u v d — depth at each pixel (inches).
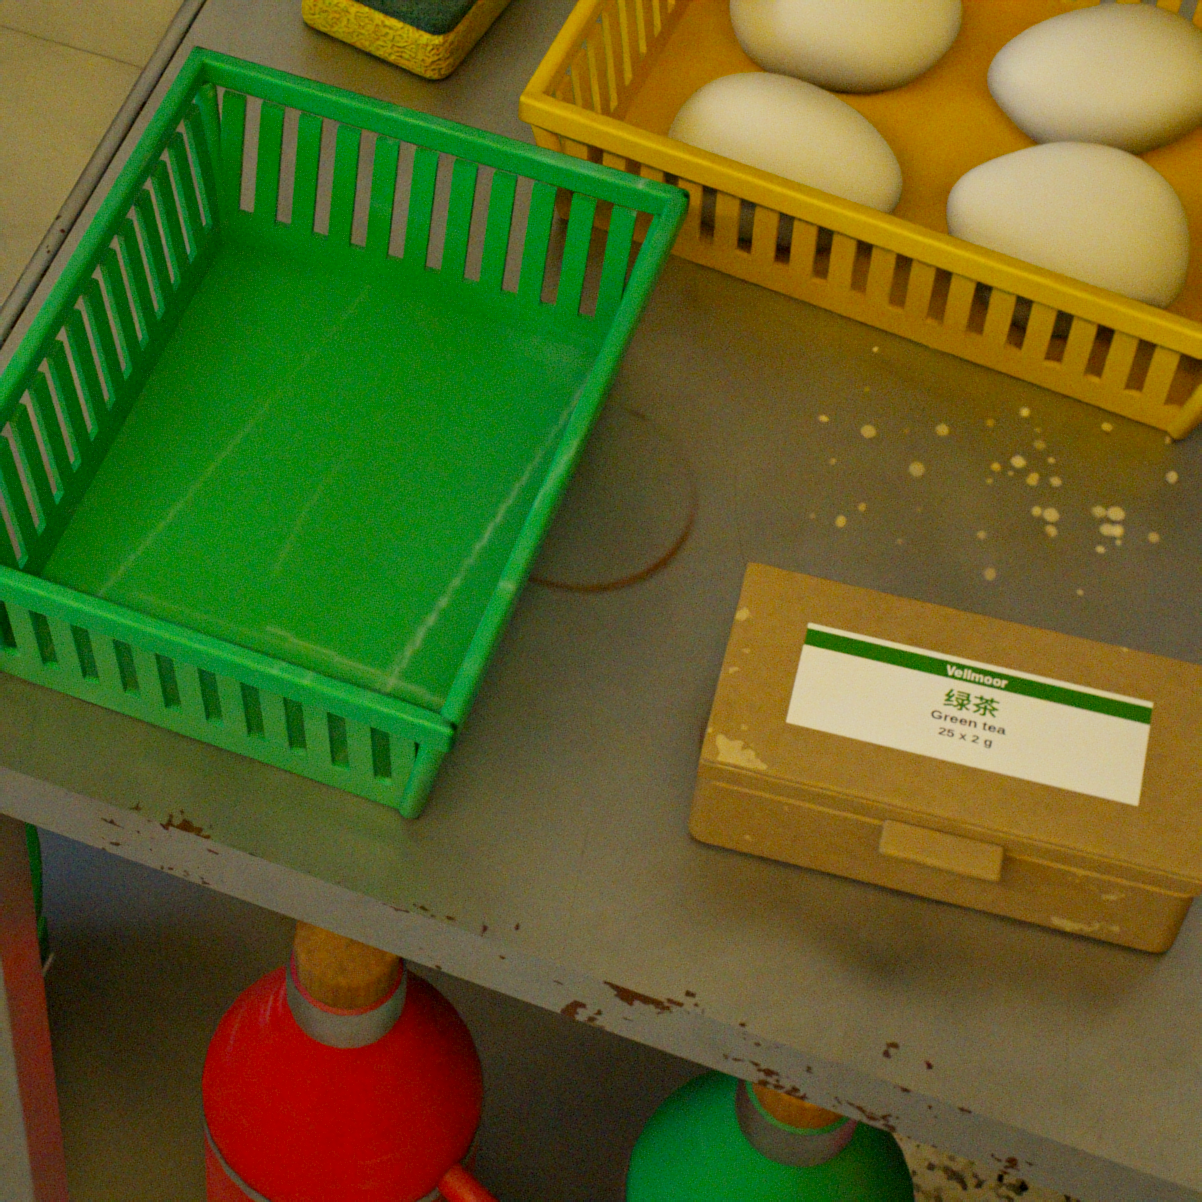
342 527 42.50
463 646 41.35
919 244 42.22
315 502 42.75
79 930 76.74
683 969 38.71
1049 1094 37.71
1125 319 41.51
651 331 44.73
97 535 42.43
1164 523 42.72
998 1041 38.13
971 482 43.13
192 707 39.80
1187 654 41.45
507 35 48.20
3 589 38.46
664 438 43.59
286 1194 54.94
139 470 43.08
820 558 42.38
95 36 57.98
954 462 43.34
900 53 46.20
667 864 39.59
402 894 39.34
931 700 38.68
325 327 44.57
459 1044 55.76
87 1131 73.60
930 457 43.39
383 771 40.22
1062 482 43.13
